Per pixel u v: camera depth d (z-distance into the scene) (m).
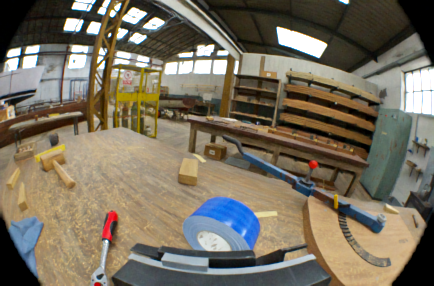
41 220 0.126
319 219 0.316
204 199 0.457
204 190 0.507
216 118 2.472
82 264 0.118
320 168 2.958
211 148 2.374
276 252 0.067
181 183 0.527
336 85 2.501
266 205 0.454
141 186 0.456
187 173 0.531
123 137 0.905
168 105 6.257
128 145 0.787
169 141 3.490
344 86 2.402
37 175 0.248
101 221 0.257
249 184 0.584
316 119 3.358
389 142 1.295
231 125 1.977
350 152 1.344
